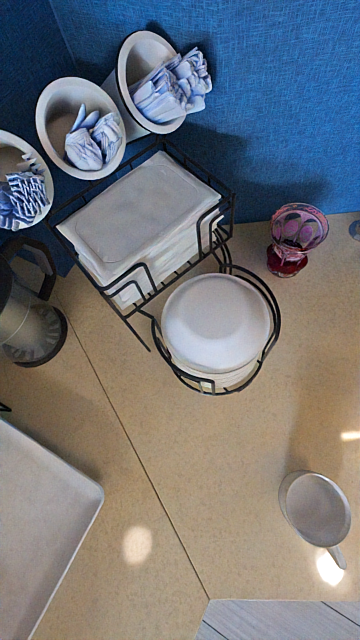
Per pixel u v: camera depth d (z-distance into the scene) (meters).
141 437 0.547
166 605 0.454
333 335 0.577
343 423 0.518
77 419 0.572
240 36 0.373
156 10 0.379
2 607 0.466
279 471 0.502
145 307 0.646
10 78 0.429
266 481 0.499
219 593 0.452
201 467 0.517
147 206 0.398
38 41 0.443
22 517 0.509
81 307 0.664
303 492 0.481
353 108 0.462
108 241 0.384
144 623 0.449
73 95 0.382
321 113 0.467
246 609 1.165
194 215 0.389
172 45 0.405
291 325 0.594
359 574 0.442
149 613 0.452
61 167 0.379
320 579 0.445
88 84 0.360
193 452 0.528
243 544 0.470
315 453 0.506
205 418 0.547
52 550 0.487
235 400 0.553
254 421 0.536
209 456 0.523
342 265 0.631
